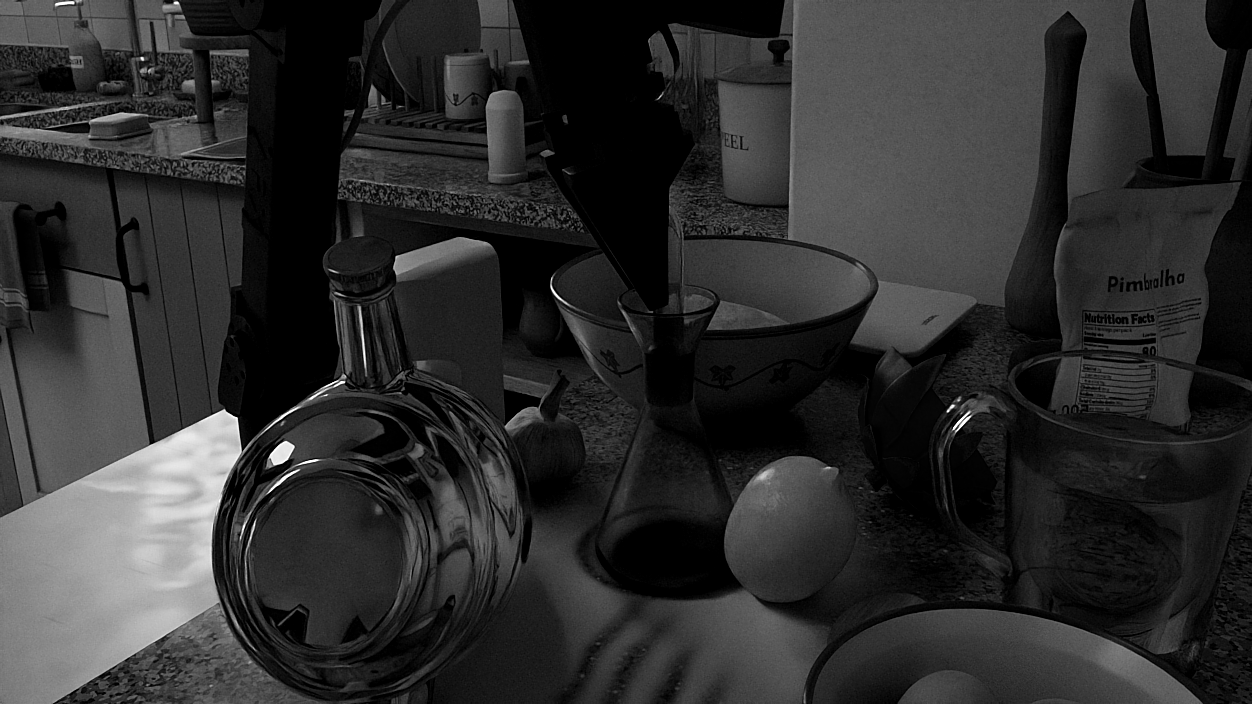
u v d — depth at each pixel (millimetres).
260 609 350
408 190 1591
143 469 922
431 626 382
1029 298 938
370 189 1631
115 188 2018
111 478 908
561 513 681
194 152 1860
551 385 697
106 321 2160
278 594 351
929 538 642
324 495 352
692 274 903
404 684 385
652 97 560
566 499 697
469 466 387
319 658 350
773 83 1353
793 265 878
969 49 996
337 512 353
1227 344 813
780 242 889
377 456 380
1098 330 682
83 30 2716
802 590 558
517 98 1569
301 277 803
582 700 514
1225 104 771
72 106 2494
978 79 999
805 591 560
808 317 856
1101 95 948
